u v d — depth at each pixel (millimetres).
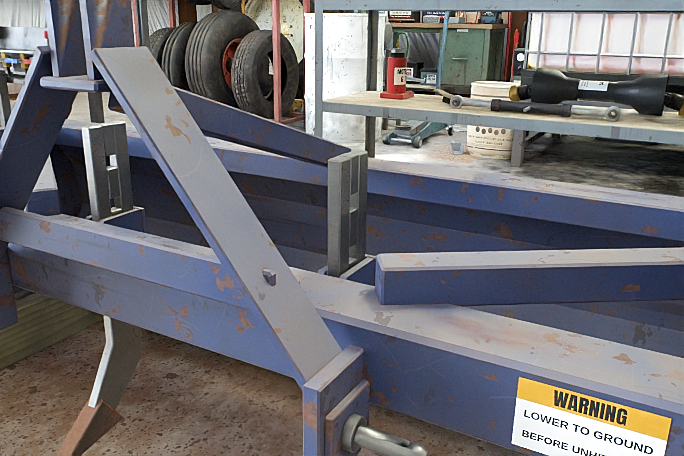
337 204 779
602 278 734
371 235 1344
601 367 598
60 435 1350
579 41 3497
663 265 736
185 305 812
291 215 1434
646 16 3307
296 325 655
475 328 670
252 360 778
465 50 6183
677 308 1083
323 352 663
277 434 1361
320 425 624
